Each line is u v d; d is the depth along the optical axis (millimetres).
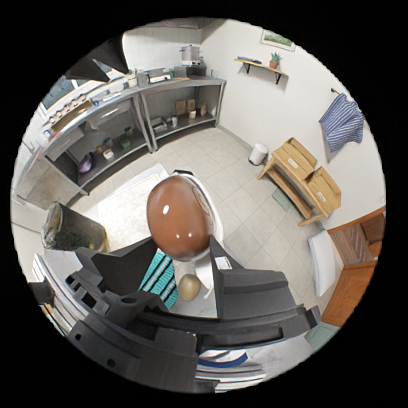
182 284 161
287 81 553
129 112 1194
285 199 1292
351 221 642
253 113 1181
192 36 543
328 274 725
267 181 1411
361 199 467
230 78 995
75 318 90
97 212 243
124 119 1275
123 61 65
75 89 463
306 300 762
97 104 605
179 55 804
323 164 795
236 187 1337
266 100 911
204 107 1524
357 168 426
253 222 1171
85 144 1096
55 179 688
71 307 103
